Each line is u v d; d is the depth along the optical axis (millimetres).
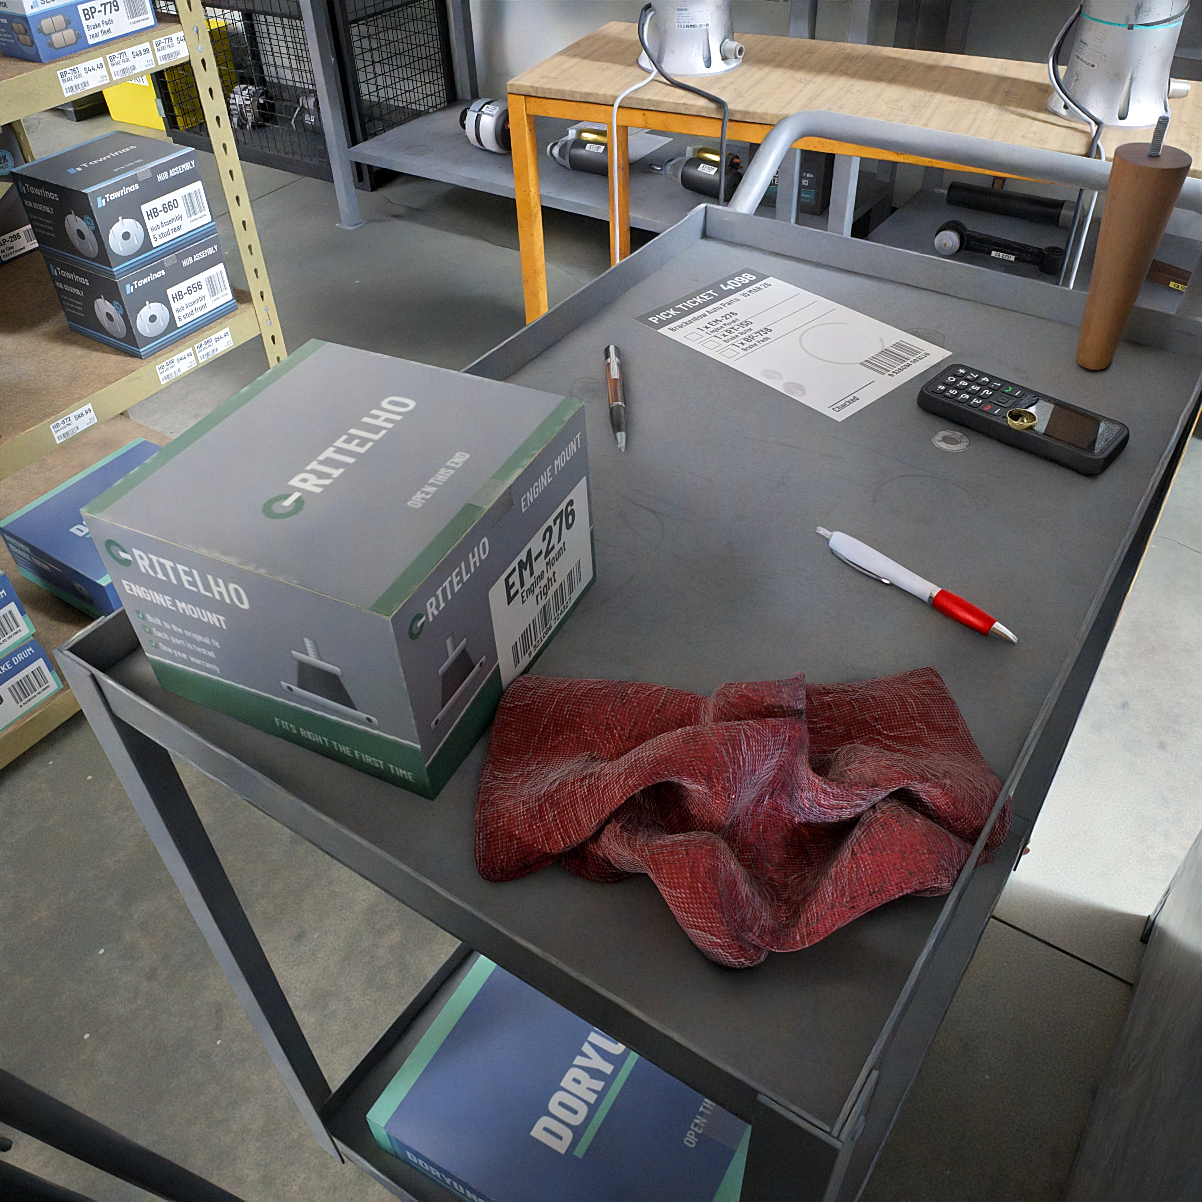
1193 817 1468
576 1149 923
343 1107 1019
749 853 490
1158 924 1239
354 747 524
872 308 886
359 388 578
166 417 2342
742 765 469
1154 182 692
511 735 541
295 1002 1312
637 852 450
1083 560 640
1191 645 1715
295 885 1439
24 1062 1262
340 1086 1005
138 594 528
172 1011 1307
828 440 743
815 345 840
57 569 1699
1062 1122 1172
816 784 467
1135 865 1415
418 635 465
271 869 1459
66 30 1274
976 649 587
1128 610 1781
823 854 485
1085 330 786
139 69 1353
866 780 459
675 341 854
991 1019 1265
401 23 3388
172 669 564
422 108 3544
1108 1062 1160
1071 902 1377
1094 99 1362
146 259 1480
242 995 806
